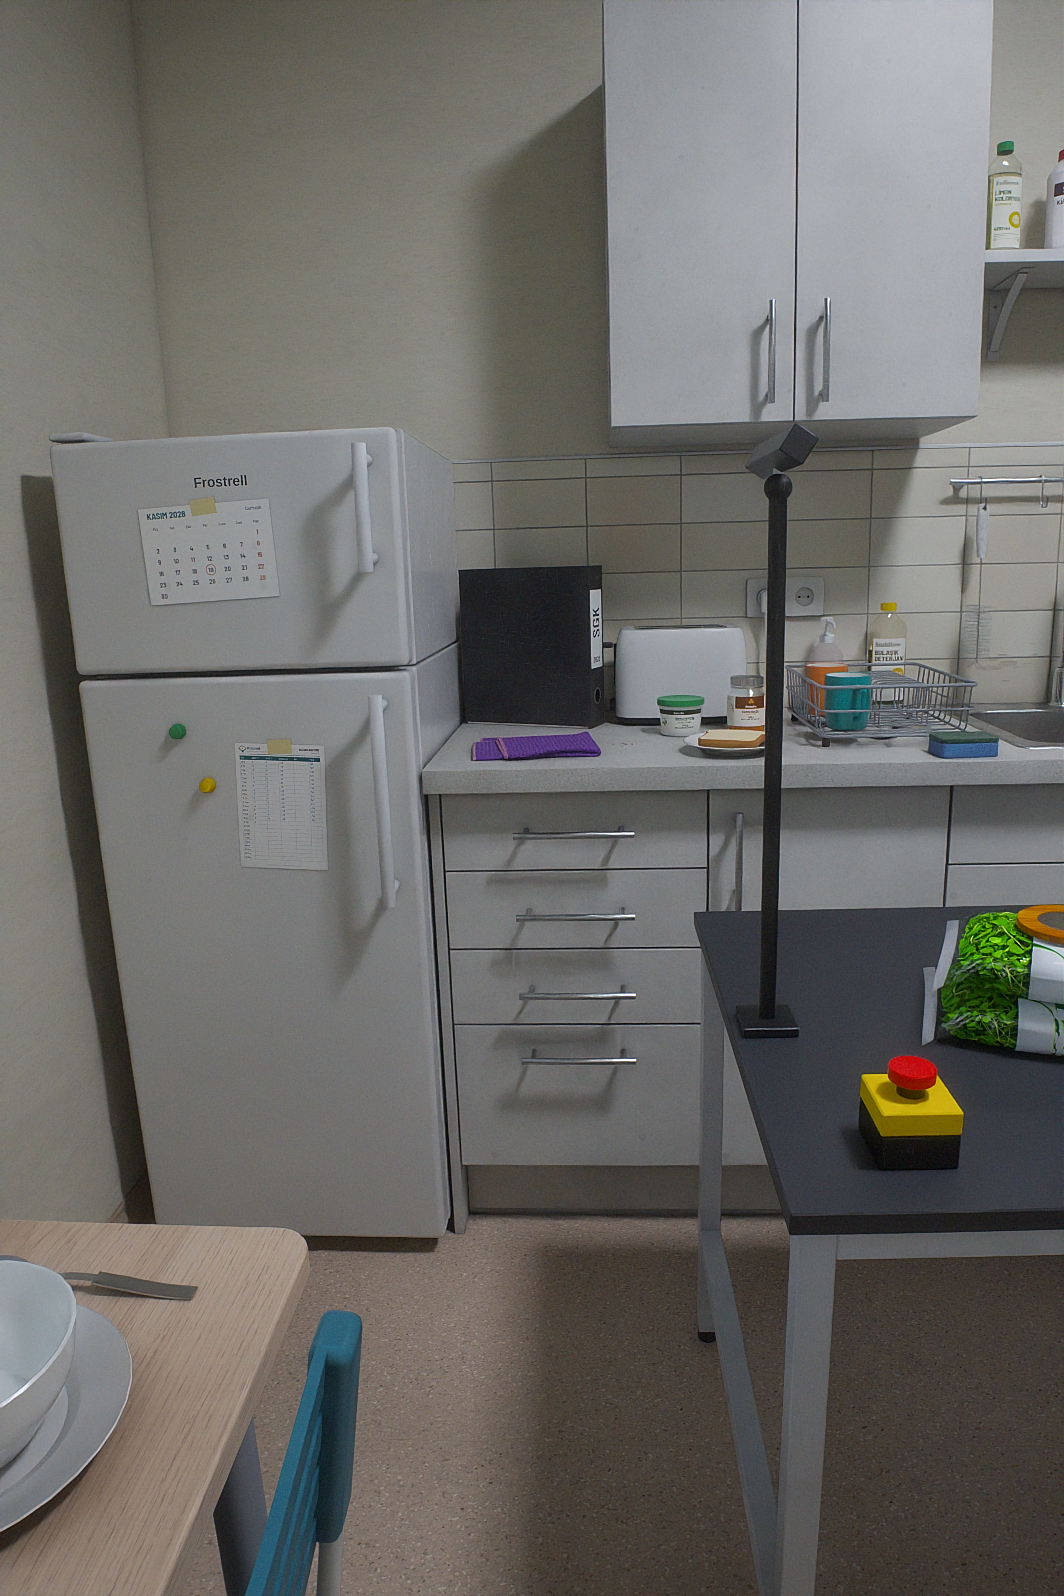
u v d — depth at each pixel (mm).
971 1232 790
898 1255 797
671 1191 1903
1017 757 1591
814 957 1282
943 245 1663
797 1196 802
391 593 1538
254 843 1643
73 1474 530
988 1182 808
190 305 2065
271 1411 1478
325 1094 1745
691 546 2117
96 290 1813
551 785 1624
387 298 2041
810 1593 883
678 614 2151
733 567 2122
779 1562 890
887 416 1732
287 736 1599
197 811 1637
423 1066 1721
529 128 1952
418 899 1652
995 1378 1491
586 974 1740
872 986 1190
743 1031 1073
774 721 1013
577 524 2120
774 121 1634
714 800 1656
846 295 1691
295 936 1678
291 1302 700
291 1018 1714
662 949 1721
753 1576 1205
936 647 2136
